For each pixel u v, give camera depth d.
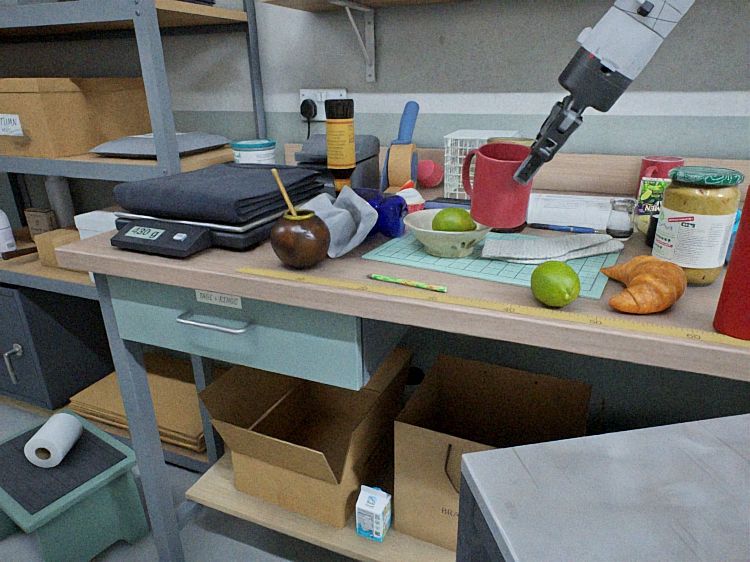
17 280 1.635
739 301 0.554
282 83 1.502
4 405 2.027
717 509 0.337
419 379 1.572
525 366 1.522
